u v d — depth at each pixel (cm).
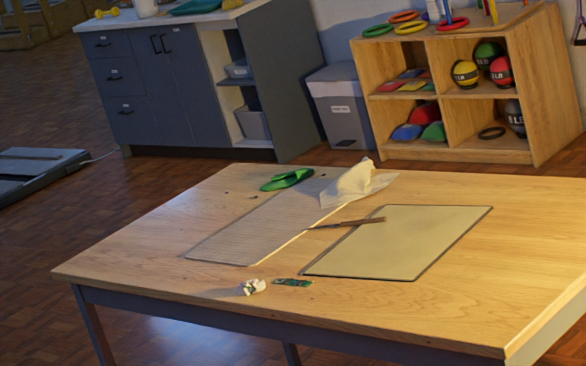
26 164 716.2
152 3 624.2
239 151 628.5
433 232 277.3
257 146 607.9
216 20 580.4
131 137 677.6
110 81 667.7
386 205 301.5
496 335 224.4
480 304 238.0
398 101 571.2
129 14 652.1
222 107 613.4
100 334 331.5
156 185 629.5
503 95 500.5
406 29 527.1
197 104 623.4
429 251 267.9
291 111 604.9
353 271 269.1
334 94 583.9
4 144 812.9
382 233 285.1
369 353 252.6
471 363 232.4
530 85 497.7
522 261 250.9
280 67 598.0
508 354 220.3
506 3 522.8
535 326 226.3
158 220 340.3
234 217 325.2
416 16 551.9
